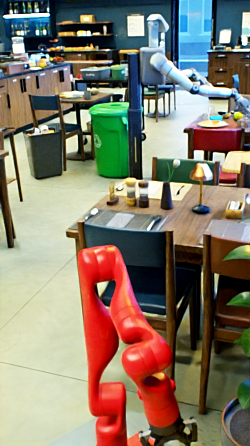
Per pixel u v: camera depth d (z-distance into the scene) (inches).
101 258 48.53
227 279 90.71
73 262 139.37
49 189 200.90
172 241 73.66
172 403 42.38
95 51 481.57
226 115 172.29
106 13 485.90
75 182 208.46
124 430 55.90
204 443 78.73
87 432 66.35
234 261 70.86
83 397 89.26
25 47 528.15
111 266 48.67
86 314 50.75
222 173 151.86
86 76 256.08
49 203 185.39
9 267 137.82
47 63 328.24
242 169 105.47
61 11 500.42
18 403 88.40
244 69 384.74
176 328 82.94
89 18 484.59
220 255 71.57
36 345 104.11
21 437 81.13
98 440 56.60
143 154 247.73
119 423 54.78
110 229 75.15
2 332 108.91
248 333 60.17
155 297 85.70
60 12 501.15
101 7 485.39
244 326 79.16
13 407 87.52
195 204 94.97
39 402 88.46
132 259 76.50
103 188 199.78
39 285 127.82
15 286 127.76
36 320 112.85
